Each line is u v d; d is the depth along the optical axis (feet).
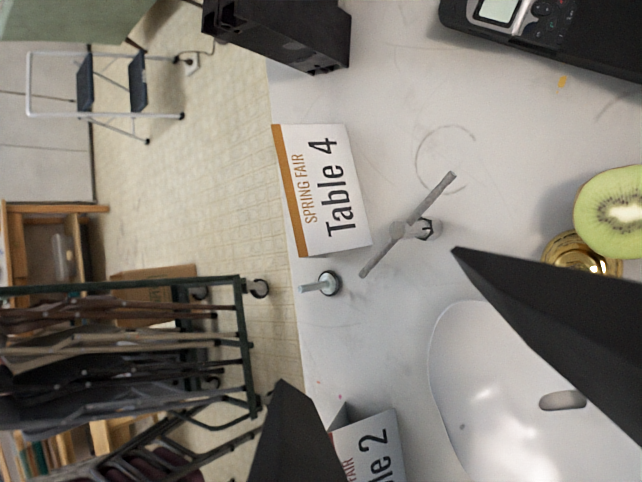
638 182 0.593
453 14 0.801
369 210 1.112
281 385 0.229
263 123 4.988
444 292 0.976
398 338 1.078
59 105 8.876
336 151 1.118
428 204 0.789
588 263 0.661
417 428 1.055
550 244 0.790
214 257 5.984
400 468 1.086
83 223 10.045
